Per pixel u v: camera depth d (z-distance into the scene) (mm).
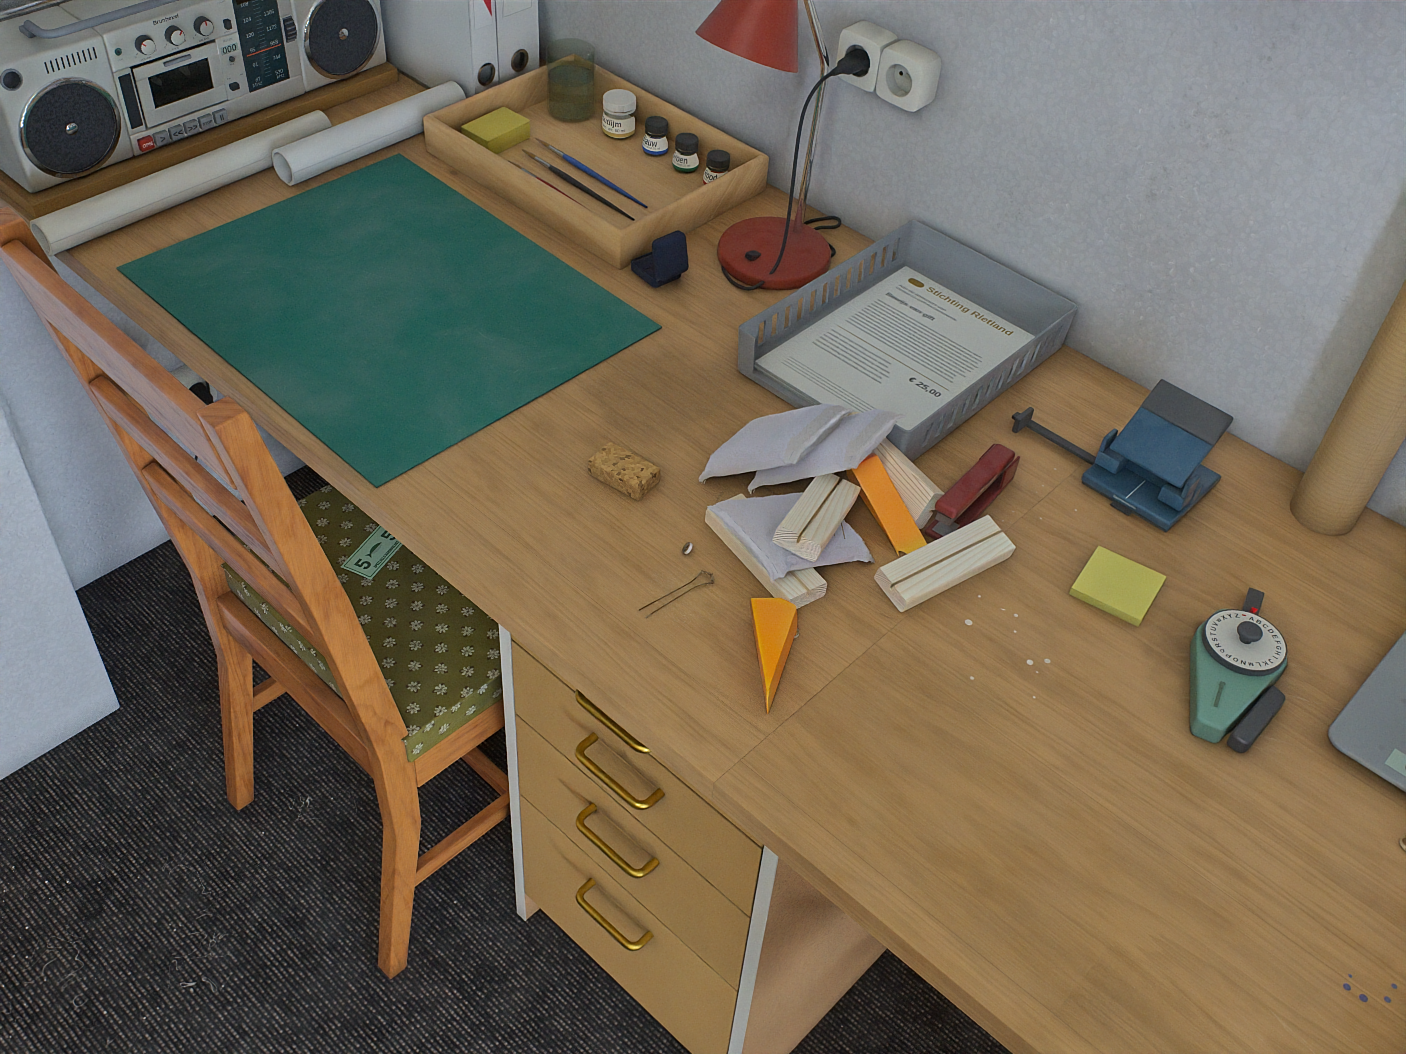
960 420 1600
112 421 1511
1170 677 1365
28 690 2013
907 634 1382
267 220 1811
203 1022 1832
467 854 2030
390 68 2075
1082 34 1515
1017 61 1587
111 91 1776
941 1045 1872
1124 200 1580
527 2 1988
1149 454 1508
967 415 1609
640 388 1625
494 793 2106
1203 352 1607
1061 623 1406
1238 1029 1112
